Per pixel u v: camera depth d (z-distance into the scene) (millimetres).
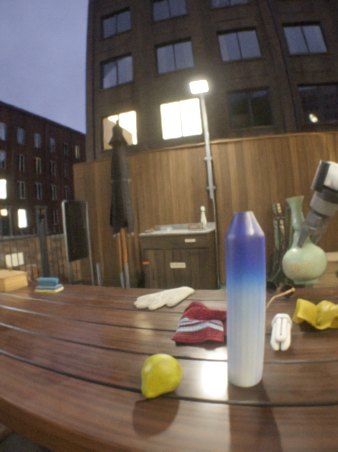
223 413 334
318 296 779
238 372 393
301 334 547
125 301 942
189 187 3469
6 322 730
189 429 308
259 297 384
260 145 3120
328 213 731
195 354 528
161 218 3624
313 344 490
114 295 1025
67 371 474
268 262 3179
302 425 275
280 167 3059
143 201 3702
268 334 583
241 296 386
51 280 1114
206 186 3396
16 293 1081
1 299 982
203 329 595
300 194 3000
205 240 2841
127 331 674
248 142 3173
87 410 355
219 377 433
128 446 279
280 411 315
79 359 525
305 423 277
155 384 378
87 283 4105
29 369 471
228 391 387
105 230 3931
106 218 3916
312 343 496
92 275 3952
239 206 3270
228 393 382
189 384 421
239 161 3226
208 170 3297
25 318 773
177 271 2969
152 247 3052
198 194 3436
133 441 289
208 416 331
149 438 294
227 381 417
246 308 383
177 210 3545
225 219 3332
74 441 308
